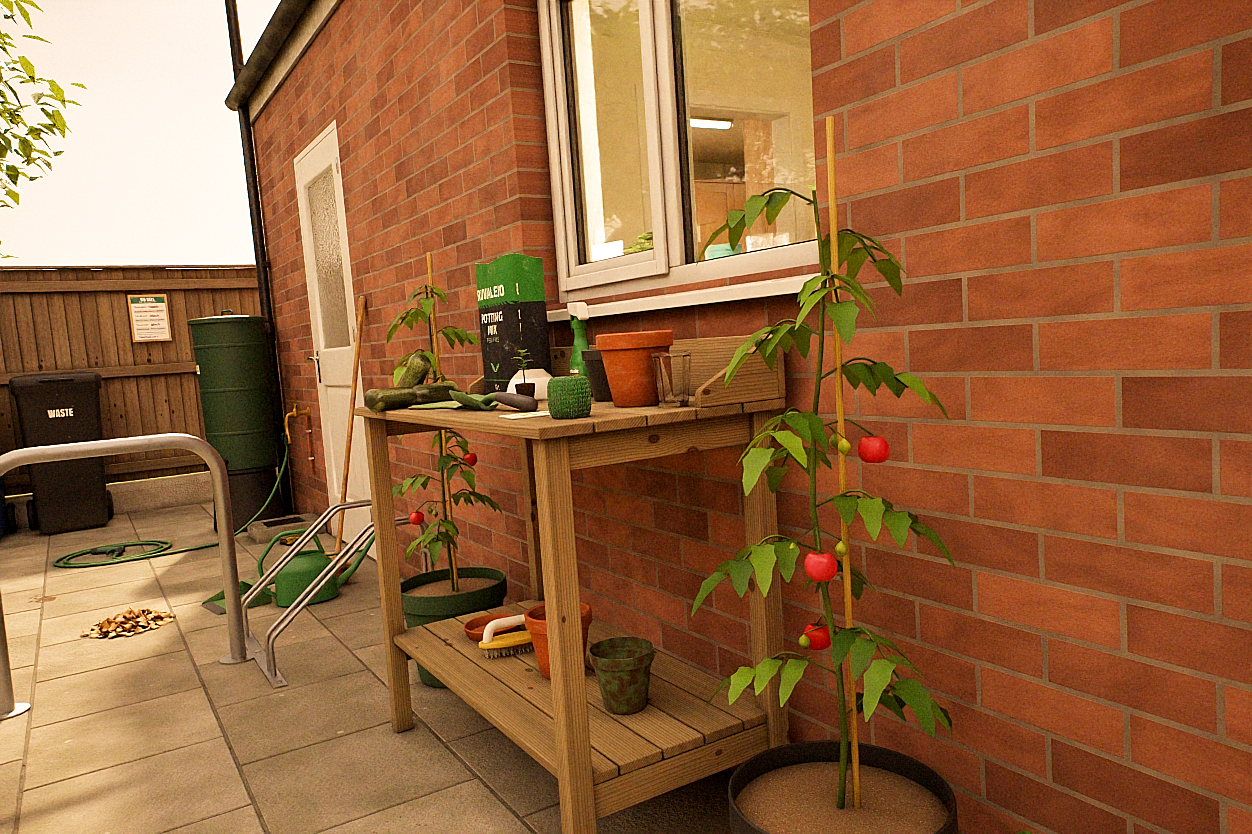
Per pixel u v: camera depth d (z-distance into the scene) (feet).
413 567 12.589
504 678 6.495
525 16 8.460
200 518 19.517
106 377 20.629
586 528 8.064
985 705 4.591
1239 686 3.575
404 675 7.733
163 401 21.358
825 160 5.118
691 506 6.618
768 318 5.671
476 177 9.299
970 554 4.563
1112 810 4.081
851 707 4.398
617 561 7.647
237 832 6.317
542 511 4.789
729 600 6.343
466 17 9.074
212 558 15.346
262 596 12.166
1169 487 3.708
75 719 8.626
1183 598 3.712
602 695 5.782
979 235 4.324
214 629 11.194
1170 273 3.617
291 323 17.621
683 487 6.680
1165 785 3.866
